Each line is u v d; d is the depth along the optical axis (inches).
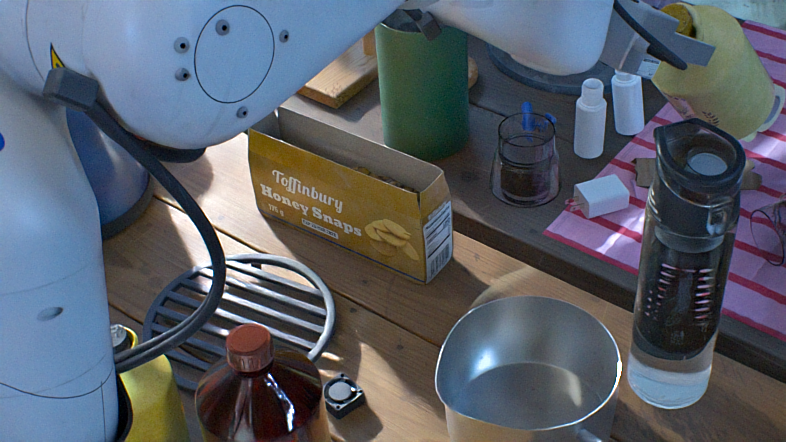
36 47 18.31
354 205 43.84
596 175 50.67
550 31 28.61
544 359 40.72
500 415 39.18
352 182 43.19
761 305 44.31
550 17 28.56
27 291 19.09
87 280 20.00
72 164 20.00
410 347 42.07
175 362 42.09
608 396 38.67
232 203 48.64
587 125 50.33
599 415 35.49
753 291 44.83
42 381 19.81
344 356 41.90
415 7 25.34
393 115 50.91
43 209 19.01
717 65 39.94
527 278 44.42
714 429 38.64
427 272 43.98
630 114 51.77
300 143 47.07
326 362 41.73
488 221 48.76
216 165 50.62
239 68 17.59
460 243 46.09
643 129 52.81
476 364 40.24
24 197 18.85
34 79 19.10
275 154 44.96
